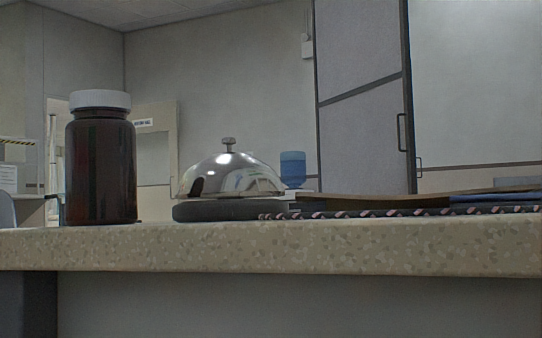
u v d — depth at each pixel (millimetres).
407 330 339
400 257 292
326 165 3635
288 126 7039
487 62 6106
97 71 7754
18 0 6910
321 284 363
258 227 327
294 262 316
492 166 6030
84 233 380
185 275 406
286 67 7092
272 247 322
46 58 7089
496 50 6074
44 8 7116
